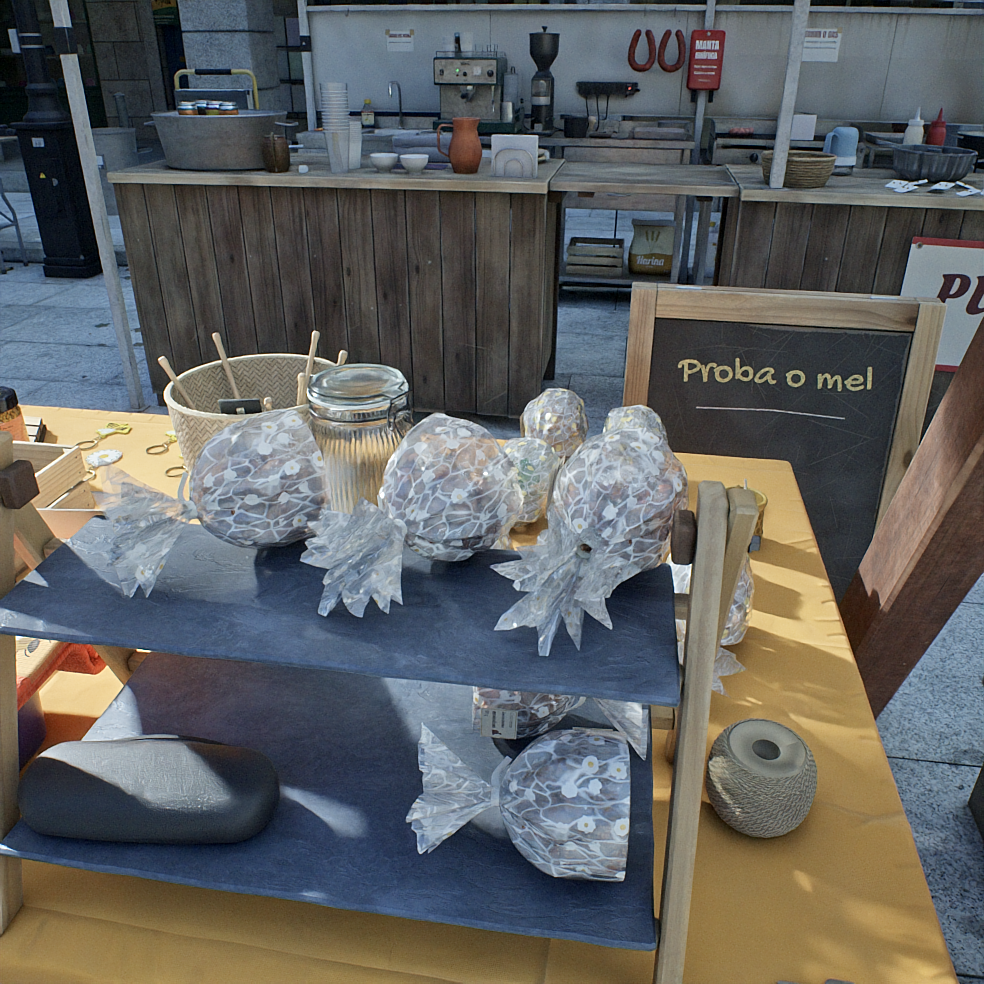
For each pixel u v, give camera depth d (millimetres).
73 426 1218
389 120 4649
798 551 923
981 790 1500
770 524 975
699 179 2729
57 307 4524
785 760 573
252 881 479
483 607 484
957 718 1756
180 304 3034
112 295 3021
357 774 552
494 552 536
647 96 4395
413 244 2792
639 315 1338
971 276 2542
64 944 510
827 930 522
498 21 4347
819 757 653
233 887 477
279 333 3022
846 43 4131
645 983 493
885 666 946
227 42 7092
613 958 507
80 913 530
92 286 4928
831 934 520
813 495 1401
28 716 632
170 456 1130
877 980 493
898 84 4175
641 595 495
